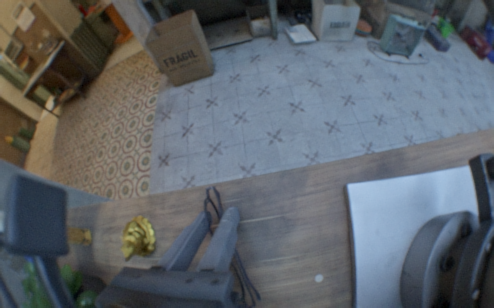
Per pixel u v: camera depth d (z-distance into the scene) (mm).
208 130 1283
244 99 1322
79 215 258
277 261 198
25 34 707
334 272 183
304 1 1570
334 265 186
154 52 1093
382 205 183
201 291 77
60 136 1699
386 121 1111
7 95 1217
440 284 103
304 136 1165
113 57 1999
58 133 1738
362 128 1123
